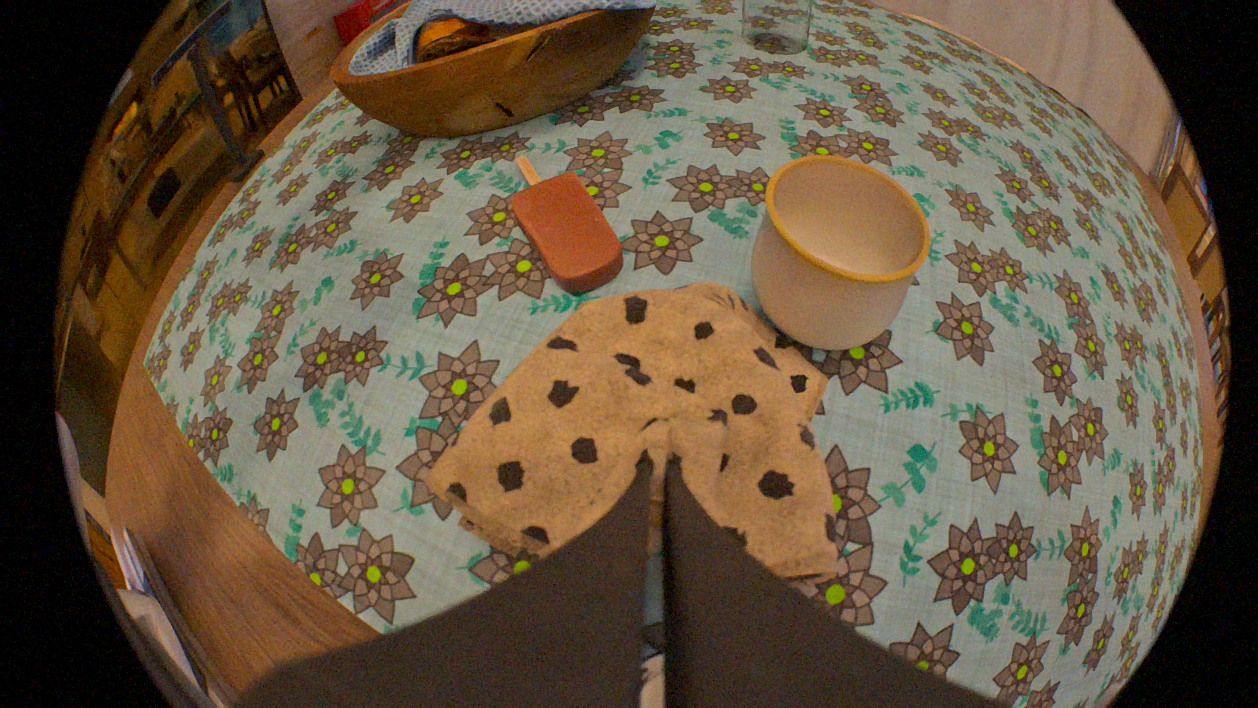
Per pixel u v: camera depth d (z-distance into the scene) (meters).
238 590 0.201
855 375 0.256
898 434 0.236
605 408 0.156
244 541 0.221
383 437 0.255
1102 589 0.152
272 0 1.123
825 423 0.243
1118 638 0.112
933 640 0.177
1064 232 0.306
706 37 0.473
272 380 0.282
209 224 0.419
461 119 0.355
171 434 0.264
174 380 0.293
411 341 0.287
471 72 0.298
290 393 0.275
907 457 0.229
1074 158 0.376
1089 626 0.141
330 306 0.310
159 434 0.264
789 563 0.118
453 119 0.352
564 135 0.380
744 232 0.311
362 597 0.208
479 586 0.213
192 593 0.190
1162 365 0.222
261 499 0.236
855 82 0.416
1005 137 0.378
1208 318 0.919
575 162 0.359
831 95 0.400
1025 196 0.329
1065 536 0.186
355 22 1.689
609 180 0.345
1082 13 0.251
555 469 0.151
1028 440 0.222
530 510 0.145
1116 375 0.231
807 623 0.051
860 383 0.253
